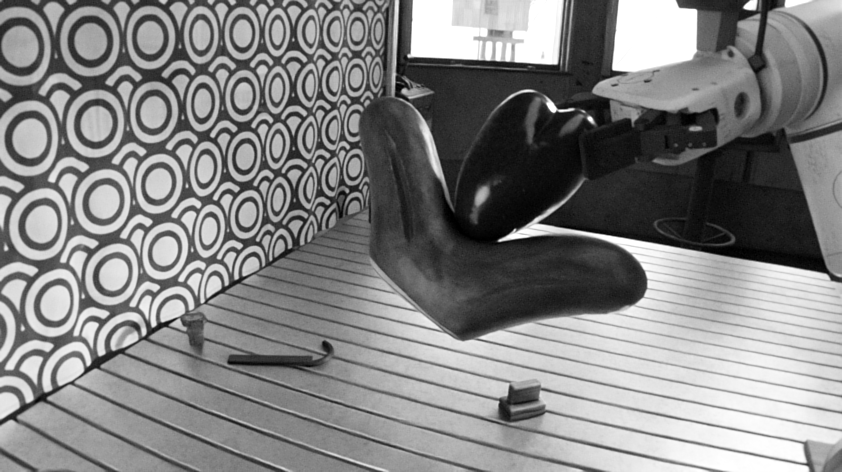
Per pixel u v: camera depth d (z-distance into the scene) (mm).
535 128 400
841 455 709
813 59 434
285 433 812
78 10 788
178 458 740
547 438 835
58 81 784
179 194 1056
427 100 3055
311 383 933
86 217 880
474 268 389
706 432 851
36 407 799
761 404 920
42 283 805
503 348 1071
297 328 1101
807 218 3401
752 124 434
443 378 971
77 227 868
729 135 421
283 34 1282
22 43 706
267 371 955
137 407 831
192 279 1124
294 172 1419
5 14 678
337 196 1660
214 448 767
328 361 998
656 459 800
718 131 413
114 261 938
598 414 893
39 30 727
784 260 3488
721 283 1401
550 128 399
